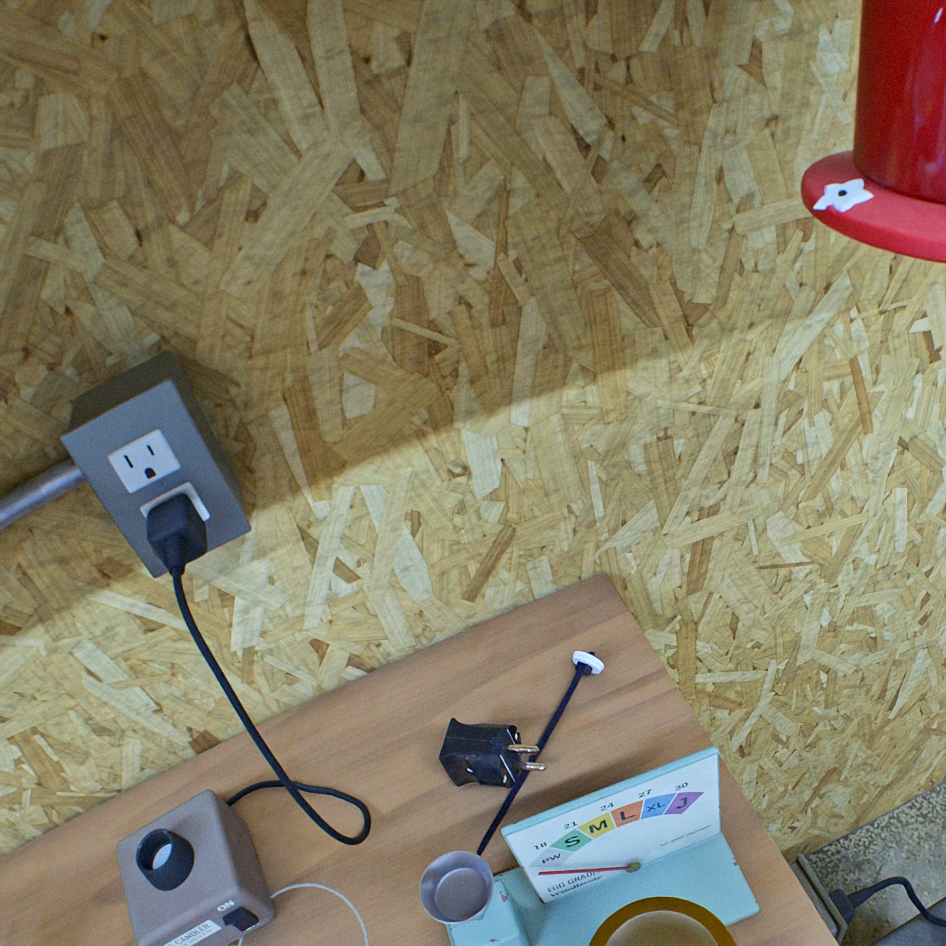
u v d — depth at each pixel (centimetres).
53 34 20.5
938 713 128.4
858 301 57.5
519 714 60.1
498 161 37.7
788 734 108.0
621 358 52.5
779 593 82.7
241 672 56.1
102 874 53.2
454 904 43.3
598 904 50.7
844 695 107.2
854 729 117.0
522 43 32.7
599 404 54.7
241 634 53.6
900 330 61.8
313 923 51.3
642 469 61.4
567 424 54.7
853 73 41.5
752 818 55.0
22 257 27.4
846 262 54.0
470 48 31.7
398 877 53.2
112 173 27.3
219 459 40.7
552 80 35.1
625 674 61.7
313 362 41.7
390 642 62.1
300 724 60.3
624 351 52.1
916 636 104.4
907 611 98.2
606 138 39.3
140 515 38.0
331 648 59.3
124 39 22.7
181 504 37.6
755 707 98.2
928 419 72.3
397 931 51.0
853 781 132.5
